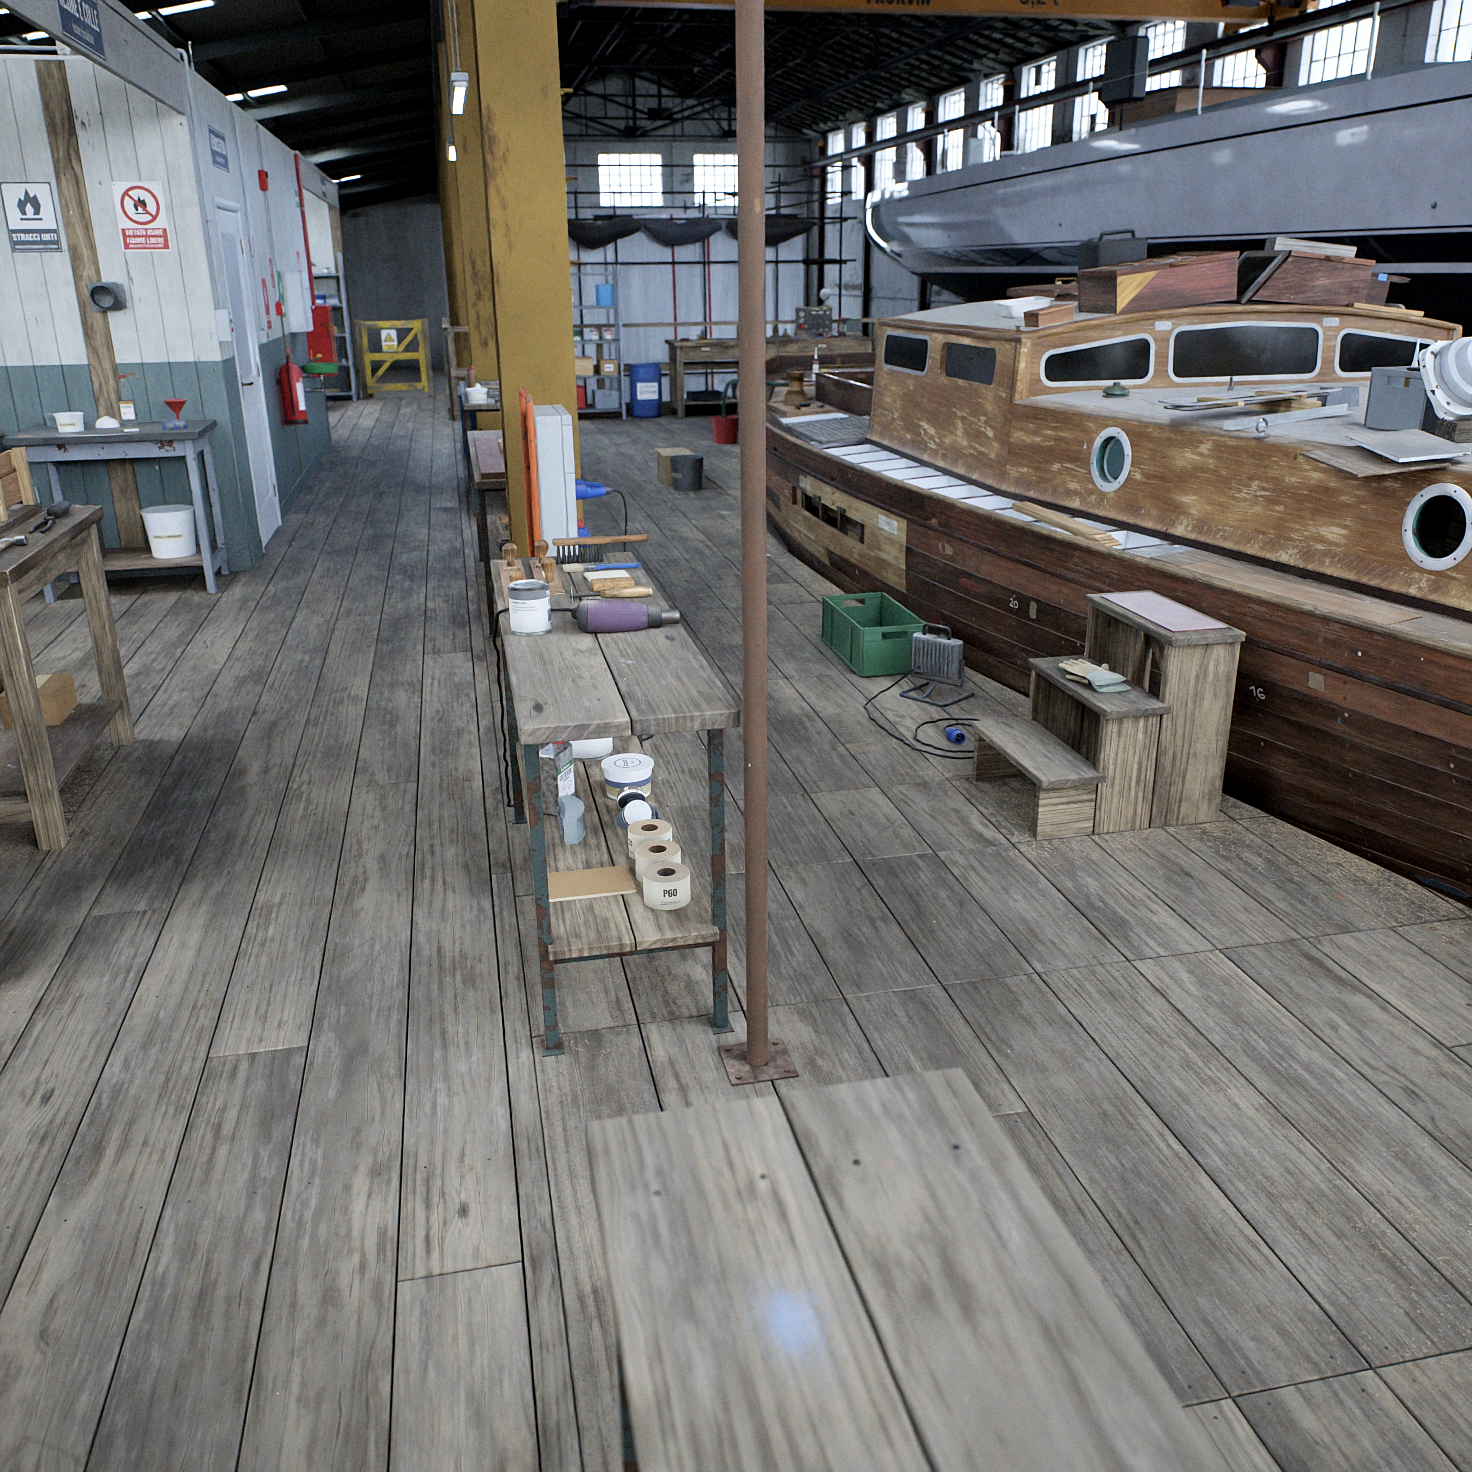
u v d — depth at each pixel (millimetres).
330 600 6932
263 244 9394
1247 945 3325
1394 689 3541
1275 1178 2477
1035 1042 2920
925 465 7437
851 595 5997
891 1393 1068
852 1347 1114
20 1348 2122
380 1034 2983
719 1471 1001
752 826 2636
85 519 4427
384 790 4385
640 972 3231
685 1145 1373
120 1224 2396
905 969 3229
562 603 3441
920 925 3442
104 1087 2801
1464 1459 1893
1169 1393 1065
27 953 3360
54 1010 3097
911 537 6141
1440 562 4168
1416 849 3720
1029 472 6251
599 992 3144
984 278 22032
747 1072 2812
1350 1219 2368
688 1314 1151
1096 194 17306
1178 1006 3054
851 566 7012
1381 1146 2563
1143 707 3842
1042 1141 2591
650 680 2789
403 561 7839
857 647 5521
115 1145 2614
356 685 5500
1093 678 3979
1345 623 3657
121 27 5502
